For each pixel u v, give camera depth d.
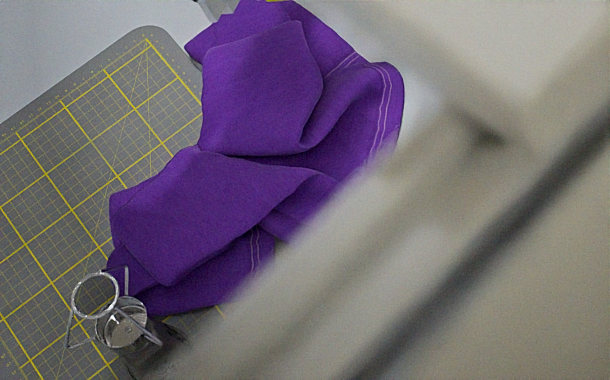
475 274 0.214
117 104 1.336
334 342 0.197
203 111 1.281
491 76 0.198
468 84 0.202
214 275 1.212
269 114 1.258
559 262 0.216
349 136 1.277
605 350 0.262
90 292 1.233
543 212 0.219
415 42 0.207
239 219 1.204
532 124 0.198
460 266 0.207
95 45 1.381
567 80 0.199
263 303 0.202
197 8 1.387
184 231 1.201
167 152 1.299
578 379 0.258
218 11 1.000
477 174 0.208
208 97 1.281
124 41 1.375
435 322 0.211
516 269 0.203
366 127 1.279
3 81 1.374
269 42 1.291
